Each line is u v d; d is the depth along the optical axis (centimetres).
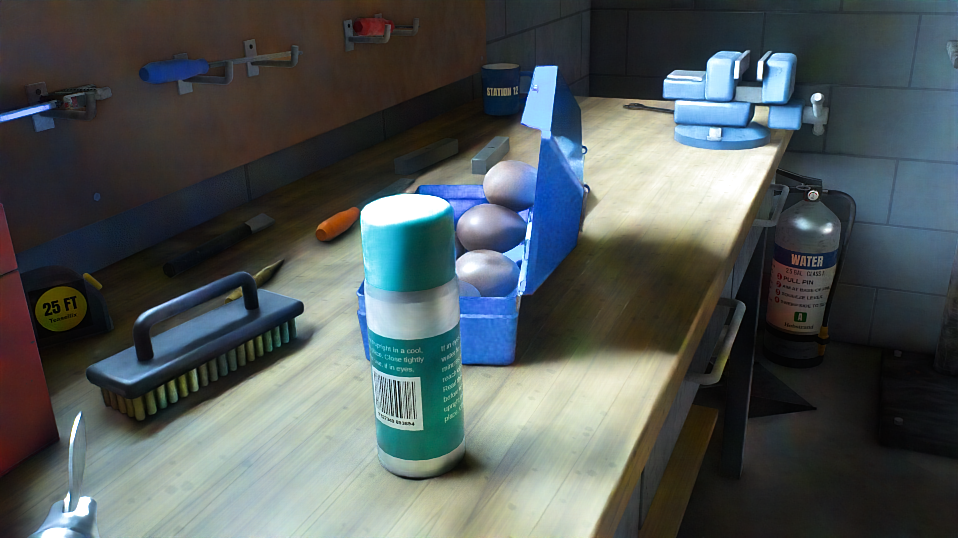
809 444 221.9
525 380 75.9
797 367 259.1
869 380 251.3
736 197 123.4
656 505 172.3
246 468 64.7
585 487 61.4
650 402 71.9
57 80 94.0
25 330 64.6
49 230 95.5
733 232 109.9
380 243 56.4
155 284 98.9
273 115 129.2
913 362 250.4
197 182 116.1
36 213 93.7
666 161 142.6
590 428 68.5
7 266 62.5
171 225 114.6
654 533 164.5
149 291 97.0
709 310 93.5
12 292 63.2
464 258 88.8
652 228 112.1
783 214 251.4
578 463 64.2
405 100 165.7
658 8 260.8
